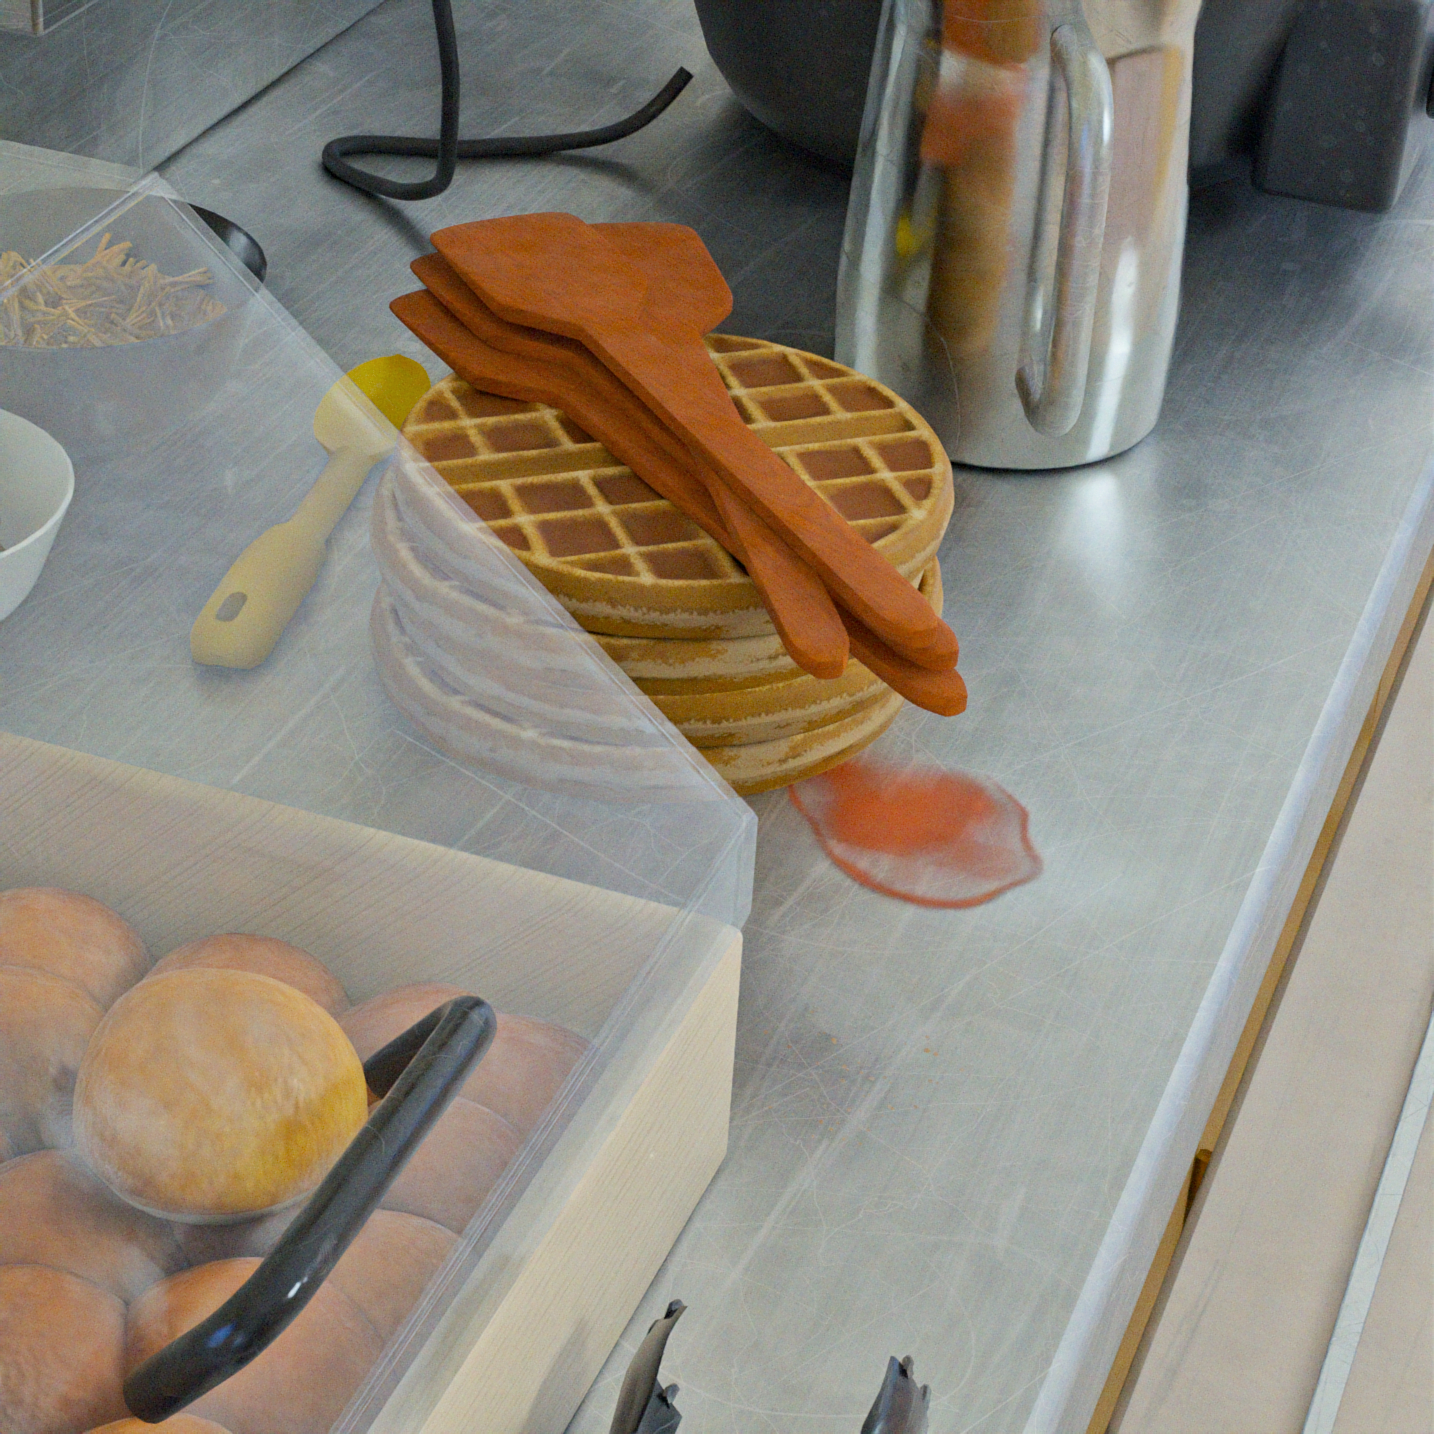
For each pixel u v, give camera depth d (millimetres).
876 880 977
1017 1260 838
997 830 1003
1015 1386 800
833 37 1342
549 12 1571
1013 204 1144
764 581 940
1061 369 1115
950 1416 790
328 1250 590
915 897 970
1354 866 1108
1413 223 1414
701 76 1512
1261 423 1245
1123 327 1176
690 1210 841
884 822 1002
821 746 1016
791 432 1059
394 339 1265
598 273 1096
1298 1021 1033
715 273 1117
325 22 1509
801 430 1060
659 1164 801
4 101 1257
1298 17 1335
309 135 1429
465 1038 640
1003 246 1151
